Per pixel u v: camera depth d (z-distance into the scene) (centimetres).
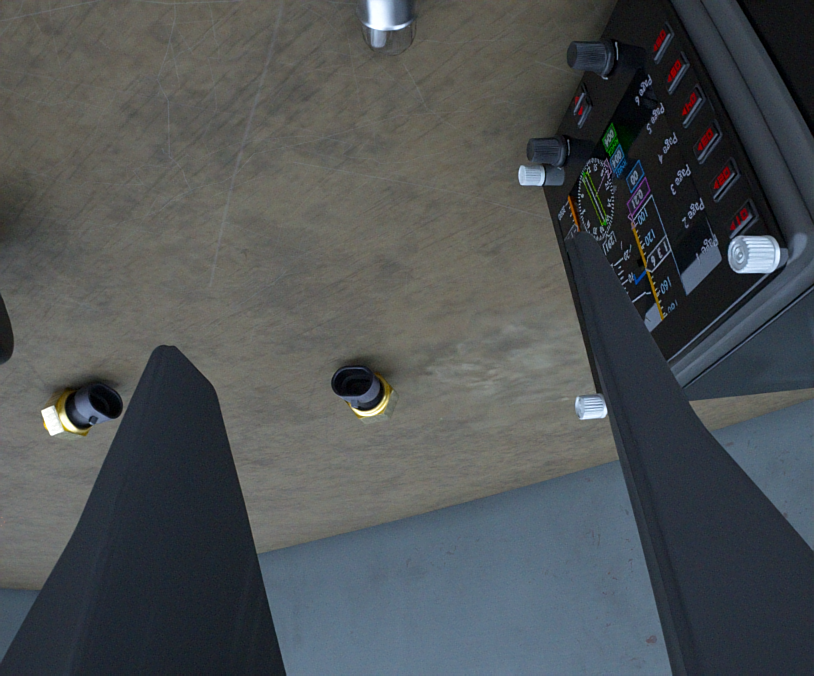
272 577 101.2
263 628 9.7
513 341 39.8
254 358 37.6
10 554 87.9
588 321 6.8
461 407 49.7
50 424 37.4
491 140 23.4
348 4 17.6
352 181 24.7
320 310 33.4
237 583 9.3
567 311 36.9
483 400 48.8
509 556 78.3
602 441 64.7
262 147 22.4
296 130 21.9
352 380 39.9
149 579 7.7
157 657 7.5
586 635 69.8
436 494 77.3
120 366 36.5
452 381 44.5
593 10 18.6
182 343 34.9
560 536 75.0
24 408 40.4
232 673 8.7
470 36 19.1
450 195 26.1
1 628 120.0
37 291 28.5
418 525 87.4
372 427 51.4
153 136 21.2
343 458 58.5
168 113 20.4
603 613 69.4
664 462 5.5
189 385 9.3
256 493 66.8
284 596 98.6
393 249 29.2
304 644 93.7
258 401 43.7
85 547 7.3
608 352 6.5
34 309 29.9
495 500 81.5
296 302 32.4
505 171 25.1
